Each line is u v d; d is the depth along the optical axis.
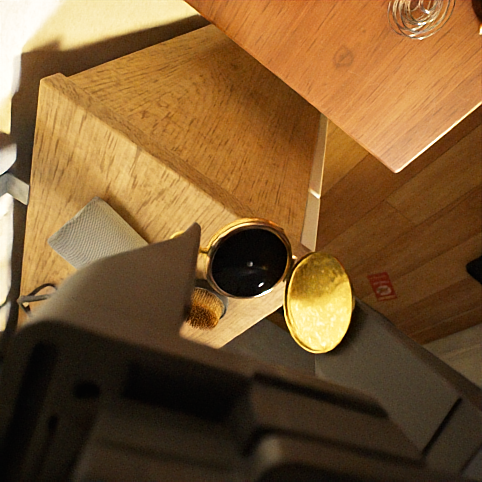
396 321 1.712
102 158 0.244
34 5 0.201
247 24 0.314
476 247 1.298
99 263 0.055
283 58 0.325
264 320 1.981
